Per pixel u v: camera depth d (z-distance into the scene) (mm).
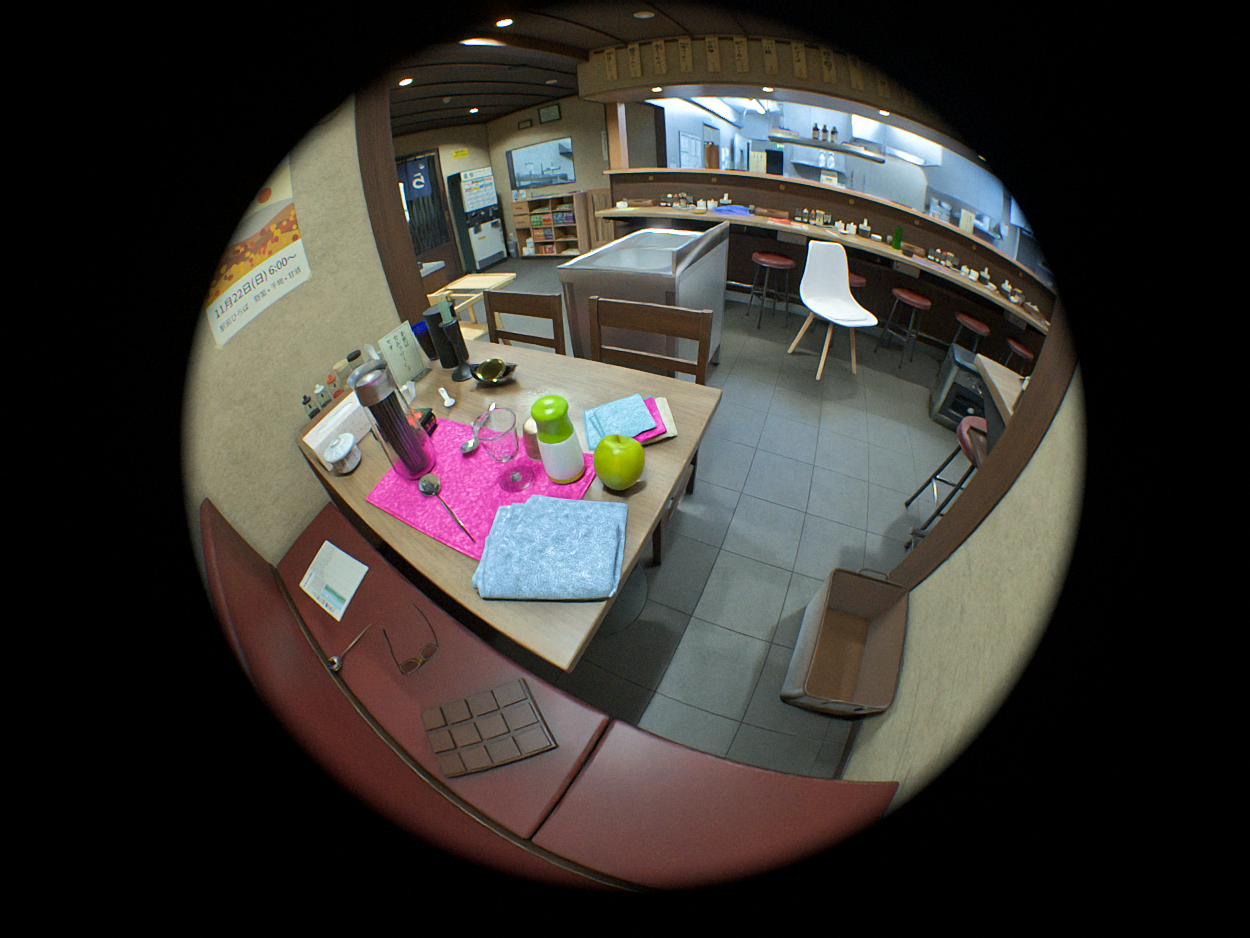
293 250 633
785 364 2255
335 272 825
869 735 633
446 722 528
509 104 2856
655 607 1179
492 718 546
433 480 675
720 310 1927
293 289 697
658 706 920
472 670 652
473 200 3815
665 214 2326
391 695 573
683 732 848
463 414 854
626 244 1585
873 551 1234
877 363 2270
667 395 856
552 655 441
